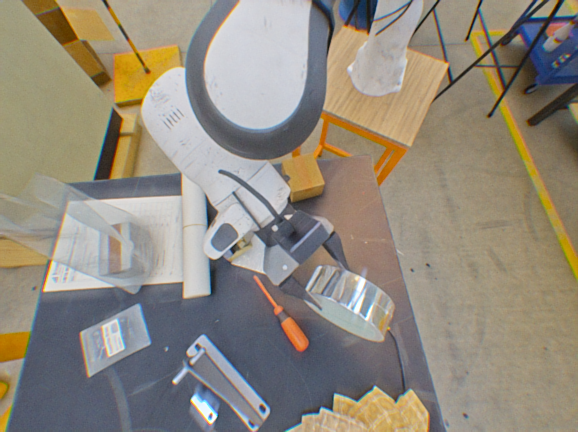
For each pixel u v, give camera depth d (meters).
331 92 0.793
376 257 0.561
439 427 0.453
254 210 0.271
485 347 1.256
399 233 1.465
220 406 0.462
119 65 1.879
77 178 1.231
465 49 2.016
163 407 0.461
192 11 2.167
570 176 1.606
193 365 0.410
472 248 1.435
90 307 0.521
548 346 1.261
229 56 0.146
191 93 0.170
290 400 0.465
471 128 1.739
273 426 0.451
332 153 1.661
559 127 1.743
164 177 0.631
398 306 0.525
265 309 0.521
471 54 1.996
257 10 0.145
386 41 0.648
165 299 0.527
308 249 0.230
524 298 1.341
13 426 0.451
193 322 0.511
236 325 0.510
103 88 1.850
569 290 1.357
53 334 0.503
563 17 1.897
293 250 0.221
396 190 1.565
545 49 1.789
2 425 0.813
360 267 0.553
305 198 0.607
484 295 1.344
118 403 0.463
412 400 0.458
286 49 0.148
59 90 1.157
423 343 1.260
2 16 0.942
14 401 0.466
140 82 1.821
